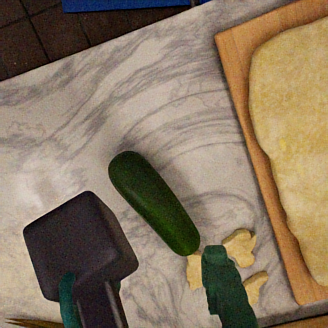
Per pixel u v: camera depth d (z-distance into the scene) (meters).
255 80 0.312
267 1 0.320
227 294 0.194
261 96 0.318
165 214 0.354
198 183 0.394
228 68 0.328
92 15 1.149
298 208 0.362
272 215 0.393
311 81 0.310
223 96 0.354
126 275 0.105
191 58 0.339
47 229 0.096
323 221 0.369
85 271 0.089
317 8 0.308
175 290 0.456
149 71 0.344
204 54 0.338
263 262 0.438
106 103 0.357
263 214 0.411
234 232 0.417
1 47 1.188
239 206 0.406
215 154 0.380
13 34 1.172
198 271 0.430
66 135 0.370
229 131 0.369
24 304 0.463
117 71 0.344
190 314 0.472
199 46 0.335
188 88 0.351
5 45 1.185
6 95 0.353
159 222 0.357
